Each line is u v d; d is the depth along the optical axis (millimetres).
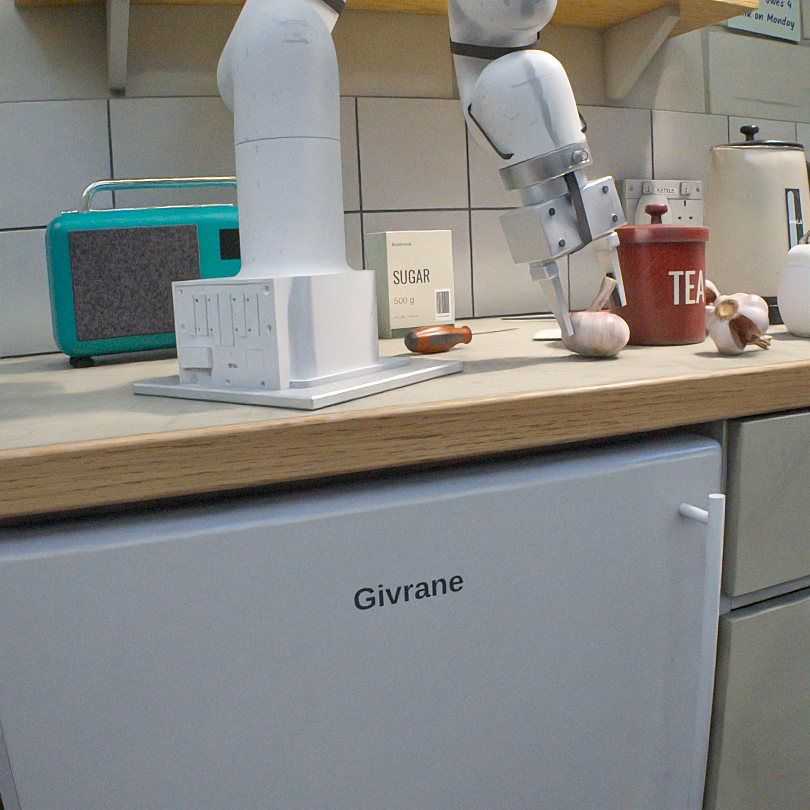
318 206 612
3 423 548
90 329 824
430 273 975
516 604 599
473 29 684
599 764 655
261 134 596
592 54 1216
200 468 498
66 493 471
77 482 473
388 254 948
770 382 650
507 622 599
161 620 508
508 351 807
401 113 1115
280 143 595
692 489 643
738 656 686
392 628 566
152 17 989
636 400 604
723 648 689
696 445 643
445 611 579
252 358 585
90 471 475
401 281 960
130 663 505
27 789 492
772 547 679
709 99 1308
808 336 831
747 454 652
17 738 485
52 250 808
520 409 570
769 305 975
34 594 477
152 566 501
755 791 727
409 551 562
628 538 627
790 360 675
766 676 704
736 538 665
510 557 591
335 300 598
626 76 1176
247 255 624
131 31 983
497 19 648
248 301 577
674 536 643
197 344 615
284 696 545
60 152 968
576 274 1250
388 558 557
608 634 635
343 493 550
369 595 556
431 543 567
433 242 971
